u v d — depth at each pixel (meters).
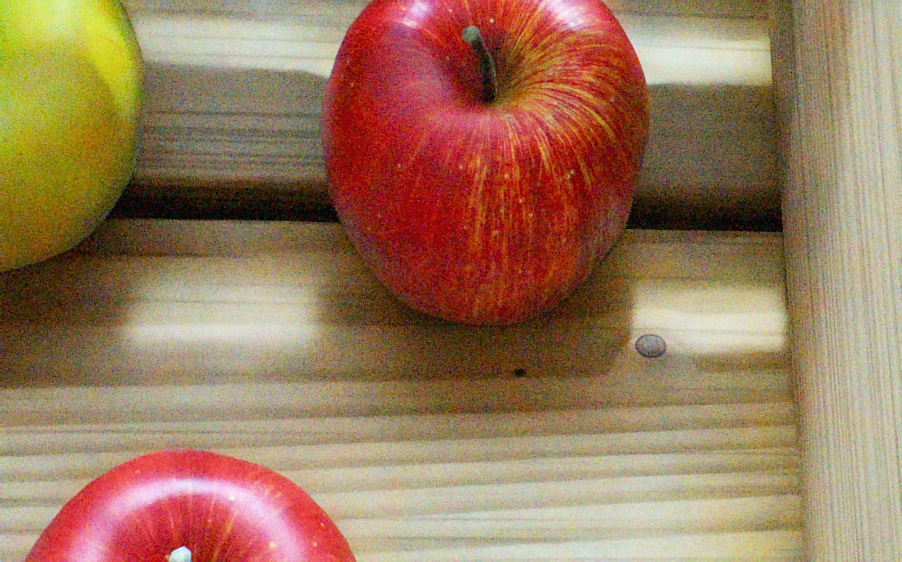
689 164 0.443
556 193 0.390
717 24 0.457
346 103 0.393
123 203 0.428
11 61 0.385
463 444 0.411
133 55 0.397
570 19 0.399
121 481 0.352
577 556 0.405
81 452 0.398
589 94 0.394
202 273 0.416
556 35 0.398
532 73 0.398
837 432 0.384
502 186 0.386
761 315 0.431
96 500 0.349
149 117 0.428
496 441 0.412
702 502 0.413
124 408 0.403
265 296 0.416
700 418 0.420
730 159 0.445
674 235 0.436
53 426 0.399
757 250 0.437
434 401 0.413
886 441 0.348
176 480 0.352
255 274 0.418
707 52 0.454
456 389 0.415
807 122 0.415
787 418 0.423
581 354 0.422
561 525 0.407
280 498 0.355
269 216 0.434
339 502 0.402
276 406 0.408
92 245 0.415
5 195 0.380
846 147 0.381
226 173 0.426
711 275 0.433
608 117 0.395
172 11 0.438
